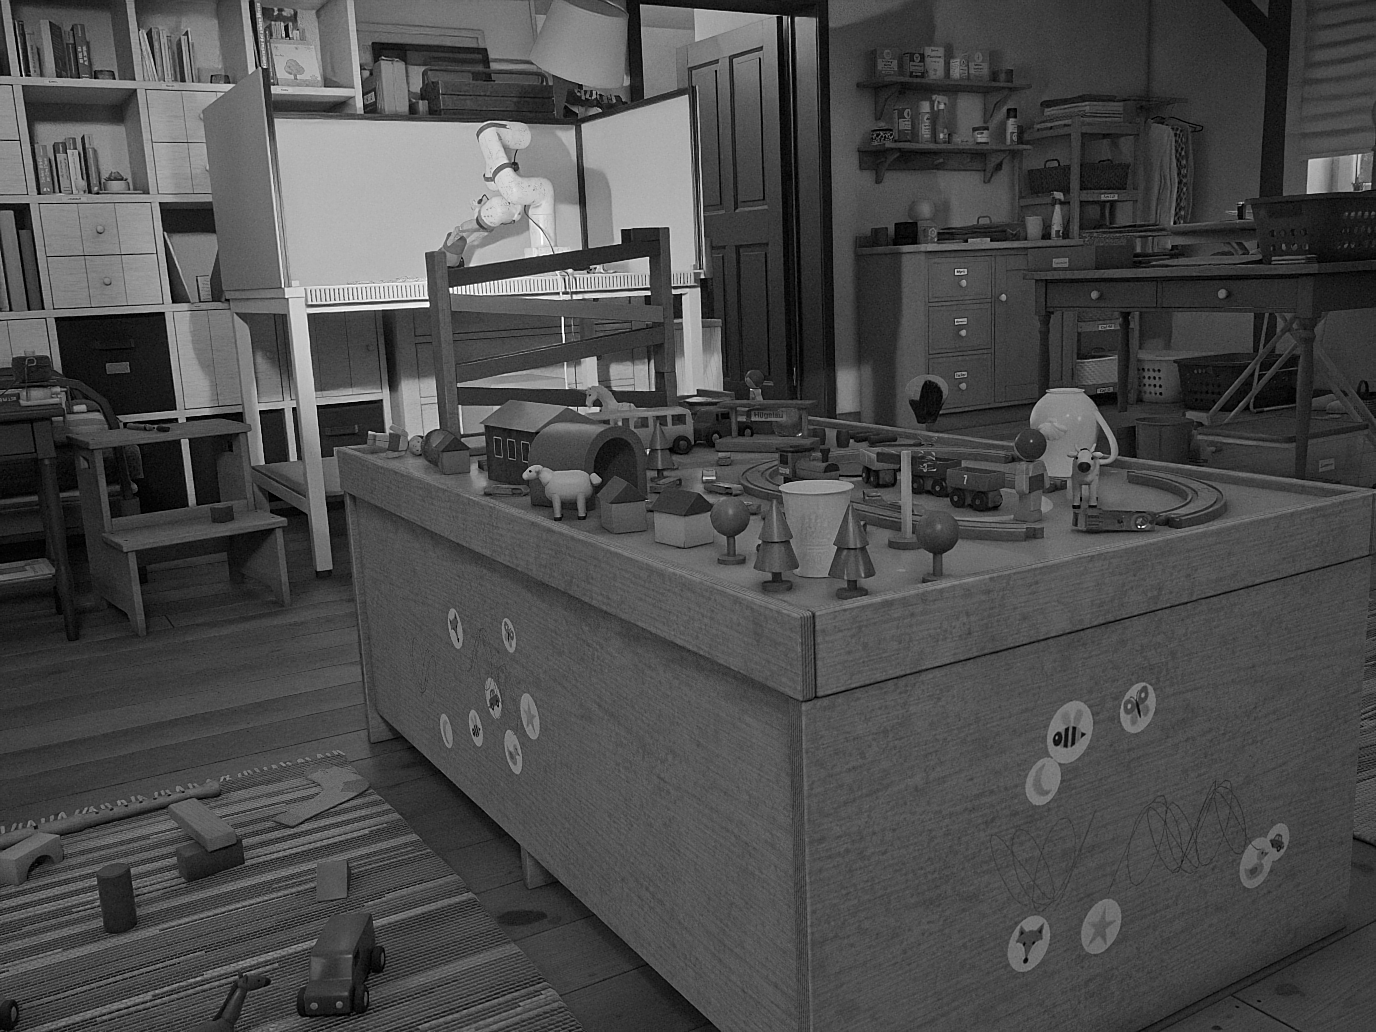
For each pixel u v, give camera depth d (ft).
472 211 14.535
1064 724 3.848
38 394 9.569
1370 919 4.939
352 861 5.769
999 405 19.968
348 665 8.817
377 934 5.109
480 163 14.498
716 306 22.238
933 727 3.562
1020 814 3.808
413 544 6.201
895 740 3.493
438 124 14.180
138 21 14.339
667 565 3.844
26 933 5.241
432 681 6.244
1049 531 4.298
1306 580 4.399
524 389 6.984
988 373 19.733
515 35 16.433
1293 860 4.622
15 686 8.667
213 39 14.772
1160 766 4.128
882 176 19.976
